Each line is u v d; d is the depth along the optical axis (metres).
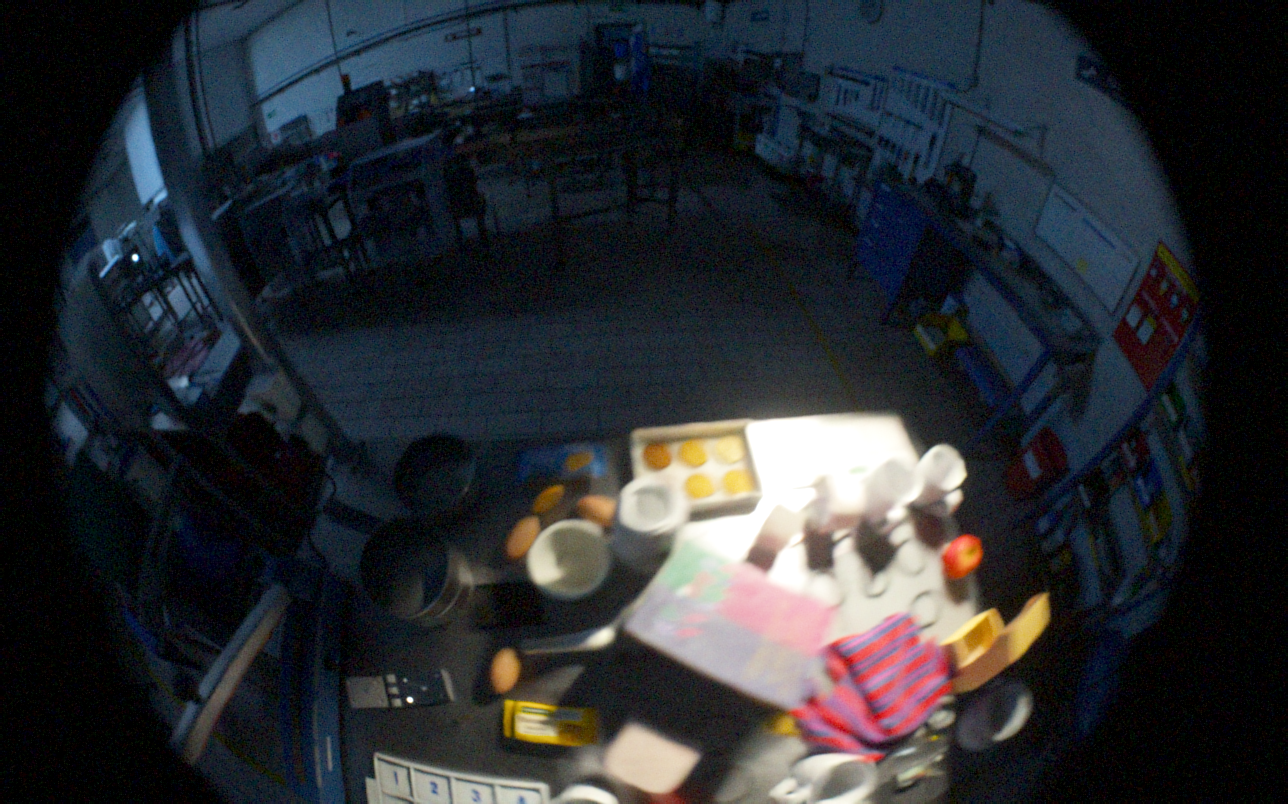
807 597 0.397
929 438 1.660
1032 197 1.140
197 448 1.131
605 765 0.299
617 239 2.850
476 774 0.313
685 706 0.399
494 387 1.886
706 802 0.295
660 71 6.179
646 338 2.111
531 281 2.484
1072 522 0.941
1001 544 1.215
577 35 5.430
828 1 2.163
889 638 0.407
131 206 3.742
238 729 0.548
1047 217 1.068
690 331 2.152
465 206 2.341
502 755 0.340
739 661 0.341
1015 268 1.218
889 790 0.244
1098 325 0.864
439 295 2.423
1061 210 0.945
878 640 0.410
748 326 2.189
